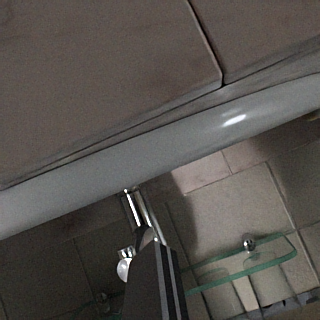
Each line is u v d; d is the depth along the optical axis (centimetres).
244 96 18.2
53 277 66.3
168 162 16.4
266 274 58.0
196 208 61.8
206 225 61.1
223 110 17.4
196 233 61.3
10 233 16.0
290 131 57.8
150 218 49.6
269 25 11.1
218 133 17.0
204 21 11.7
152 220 49.7
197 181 60.3
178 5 11.9
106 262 64.4
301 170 58.6
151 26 12.0
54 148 12.4
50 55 12.8
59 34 12.8
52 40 12.8
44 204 15.6
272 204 59.0
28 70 12.9
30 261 67.8
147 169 16.1
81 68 12.5
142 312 12.7
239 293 58.6
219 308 59.1
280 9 11.1
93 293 64.3
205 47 11.5
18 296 67.5
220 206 60.9
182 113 15.6
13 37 13.2
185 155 16.6
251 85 15.8
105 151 16.1
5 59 13.2
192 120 16.9
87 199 16.0
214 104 17.0
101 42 12.4
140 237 45.2
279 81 18.6
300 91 19.7
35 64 12.9
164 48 11.9
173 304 12.4
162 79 11.7
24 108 12.8
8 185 15.6
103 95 12.2
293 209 58.2
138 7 12.2
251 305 58.0
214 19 11.6
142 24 12.1
